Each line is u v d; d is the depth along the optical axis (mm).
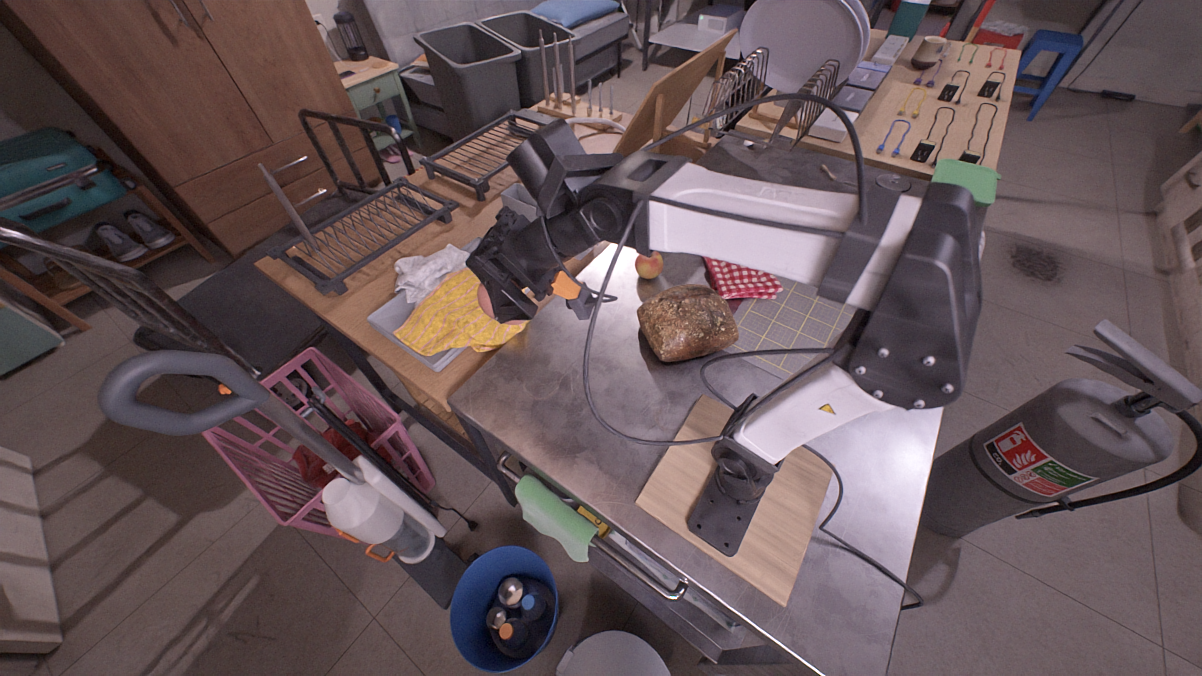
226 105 1860
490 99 1638
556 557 1278
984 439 1079
